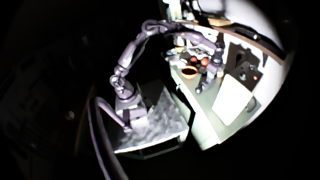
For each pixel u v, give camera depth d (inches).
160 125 21.78
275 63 6.38
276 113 23.31
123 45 171.81
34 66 39.49
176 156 37.23
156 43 127.88
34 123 29.96
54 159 31.69
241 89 8.46
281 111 19.41
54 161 30.16
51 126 45.93
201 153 34.60
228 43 19.49
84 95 38.88
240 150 26.24
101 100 9.44
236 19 12.37
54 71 73.44
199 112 20.19
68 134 24.35
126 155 23.46
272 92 8.45
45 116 42.35
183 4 29.83
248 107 13.75
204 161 30.99
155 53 98.37
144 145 18.87
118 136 21.52
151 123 22.73
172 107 24.82
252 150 21.78
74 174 28.57
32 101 34.21
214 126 14.38
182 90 29.35
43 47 50.87
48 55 62.79
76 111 33.68
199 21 19.36
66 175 25.40
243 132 32.20
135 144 19.27
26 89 27.28
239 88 8.77
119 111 19.10
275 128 18.15
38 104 42.28
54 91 71.86
